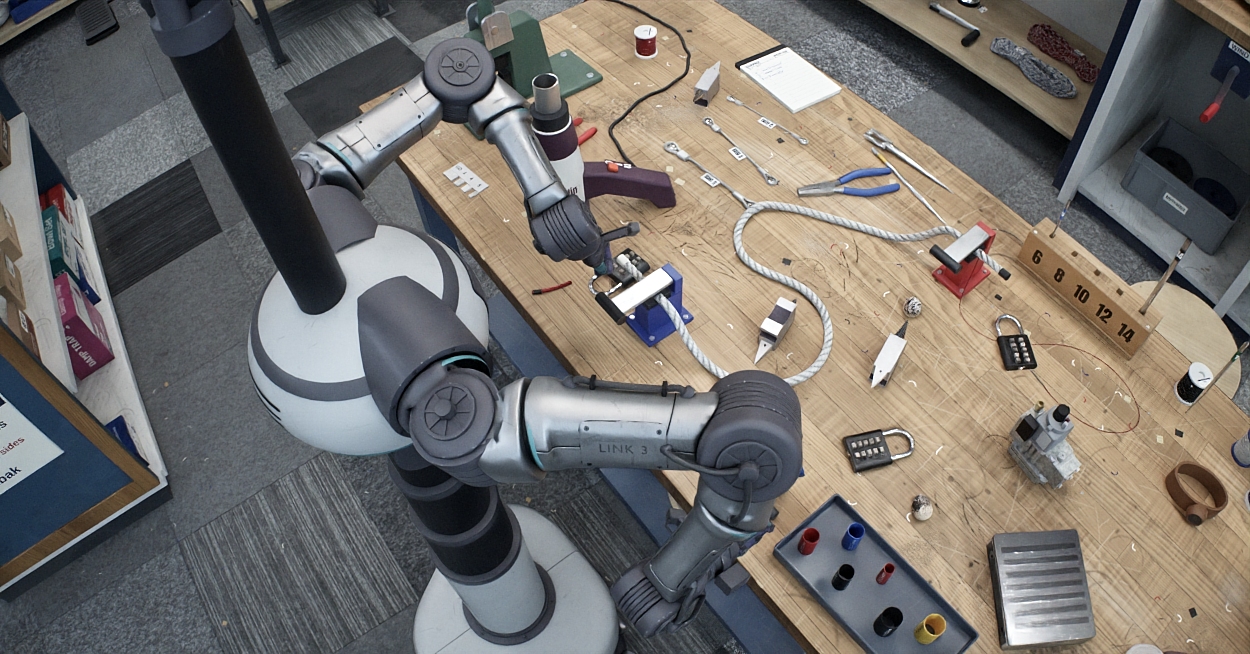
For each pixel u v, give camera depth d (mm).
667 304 1075
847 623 868
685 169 1336
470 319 777
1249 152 2283
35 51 3527
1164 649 818
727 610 1571
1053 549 884
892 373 1083
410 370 678
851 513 957
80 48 3460
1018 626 834
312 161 862
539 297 1196
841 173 1313
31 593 1825
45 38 3596
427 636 1510
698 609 766
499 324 2020
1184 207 2164
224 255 2503
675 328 1140
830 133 1373
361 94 2937
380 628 1777
